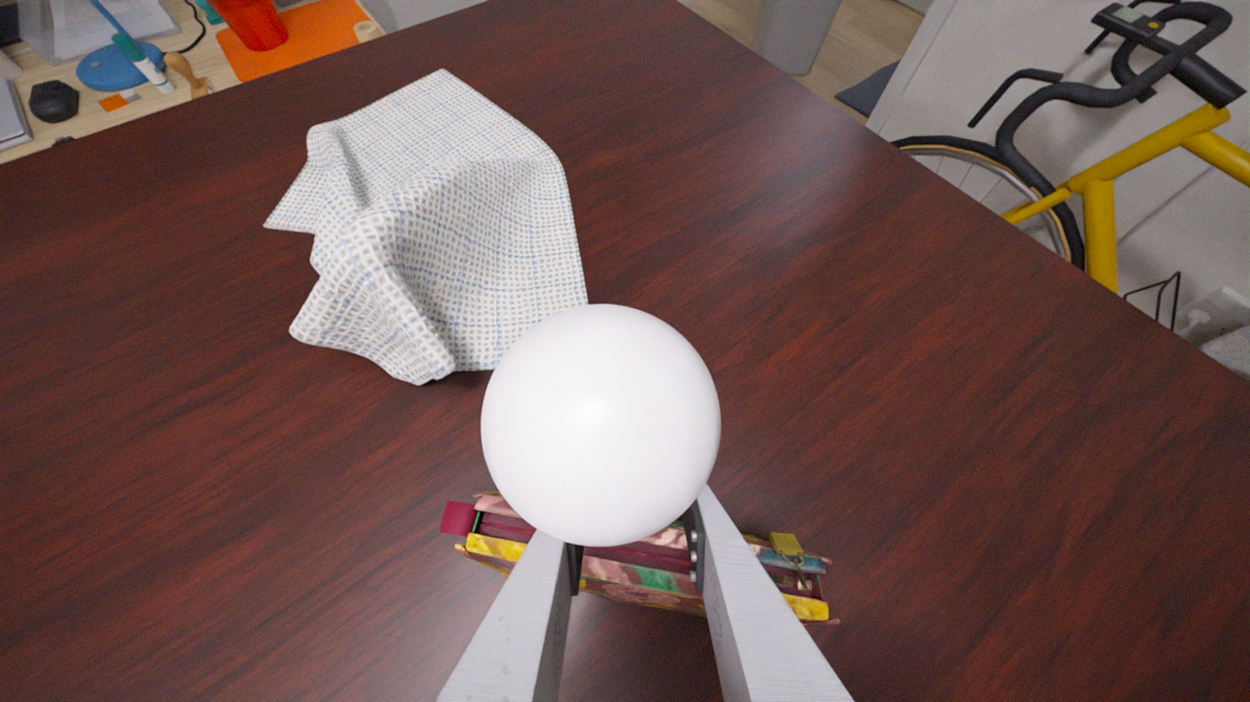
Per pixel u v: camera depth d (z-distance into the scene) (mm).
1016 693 303
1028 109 675
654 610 323
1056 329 439
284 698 296
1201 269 969
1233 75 806
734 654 82
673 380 89
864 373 414
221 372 405
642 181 526
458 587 328
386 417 387
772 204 512
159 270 456
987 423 393
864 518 354
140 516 347
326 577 329
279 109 578
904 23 2377
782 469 371
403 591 326
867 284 461
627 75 623
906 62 1212
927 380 411
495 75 619
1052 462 377
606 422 82
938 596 329
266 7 862
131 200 501
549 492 85
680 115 584
